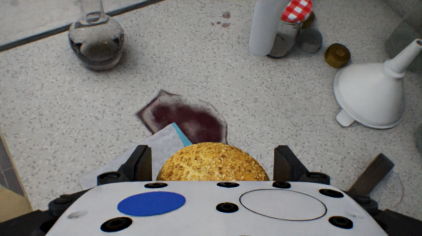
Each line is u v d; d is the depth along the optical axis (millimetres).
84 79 420
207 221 94
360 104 448
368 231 95
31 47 429
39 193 347
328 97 470
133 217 98
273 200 110
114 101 412
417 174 434
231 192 117
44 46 433
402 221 133
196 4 514
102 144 383
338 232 92
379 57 526
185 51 467
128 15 482
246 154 203
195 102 431
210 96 439
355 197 147
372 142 446
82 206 109
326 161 421
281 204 107
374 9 580
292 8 426
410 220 134
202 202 107
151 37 469
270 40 58
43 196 346
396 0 577
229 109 434
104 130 392
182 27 488
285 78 474
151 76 438
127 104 413
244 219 95
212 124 419
